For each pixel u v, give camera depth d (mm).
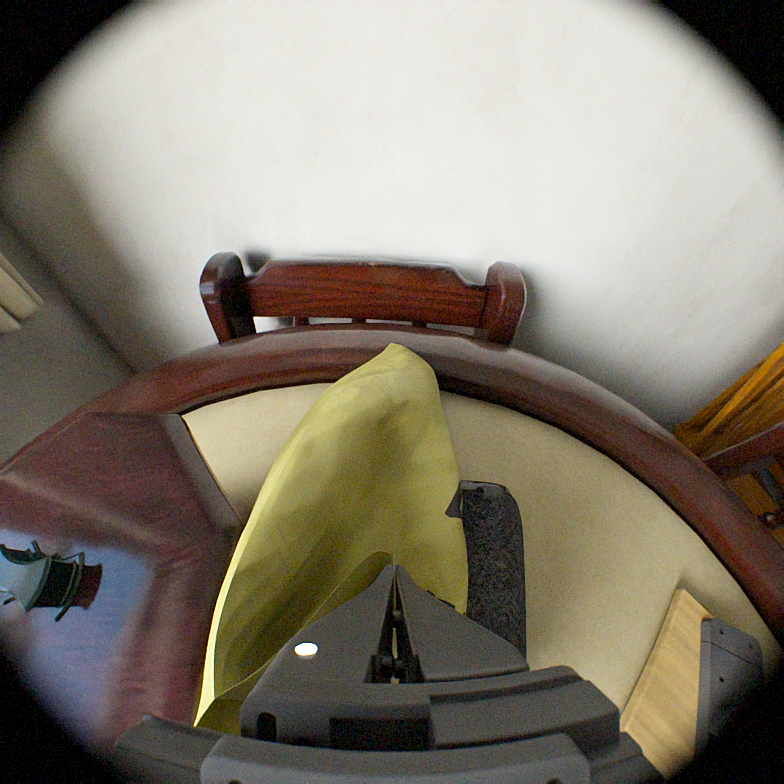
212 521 103
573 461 278
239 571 80
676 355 539
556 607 188
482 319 408
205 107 226
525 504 248
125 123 221
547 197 317
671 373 594
